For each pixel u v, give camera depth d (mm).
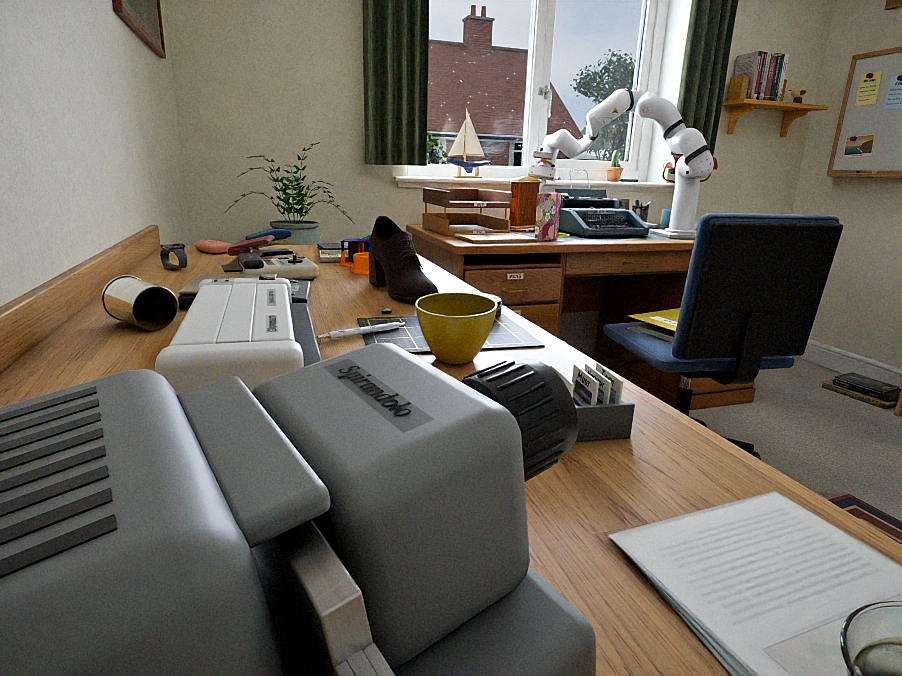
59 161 872
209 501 135
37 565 115
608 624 293
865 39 2733
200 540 120
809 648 276
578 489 417
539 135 2753
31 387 571
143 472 143
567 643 192
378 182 2416
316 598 130
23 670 100
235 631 123
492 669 184
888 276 2701
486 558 190
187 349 496
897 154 2615
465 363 681
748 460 468
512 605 207
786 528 370
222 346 509
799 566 334
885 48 2649
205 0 2035
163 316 776
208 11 2048
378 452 168
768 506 394
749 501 400
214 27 2068
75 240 920
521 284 1975
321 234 2406
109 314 791
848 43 2813
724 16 2587
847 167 2844
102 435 163
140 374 209
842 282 2922
